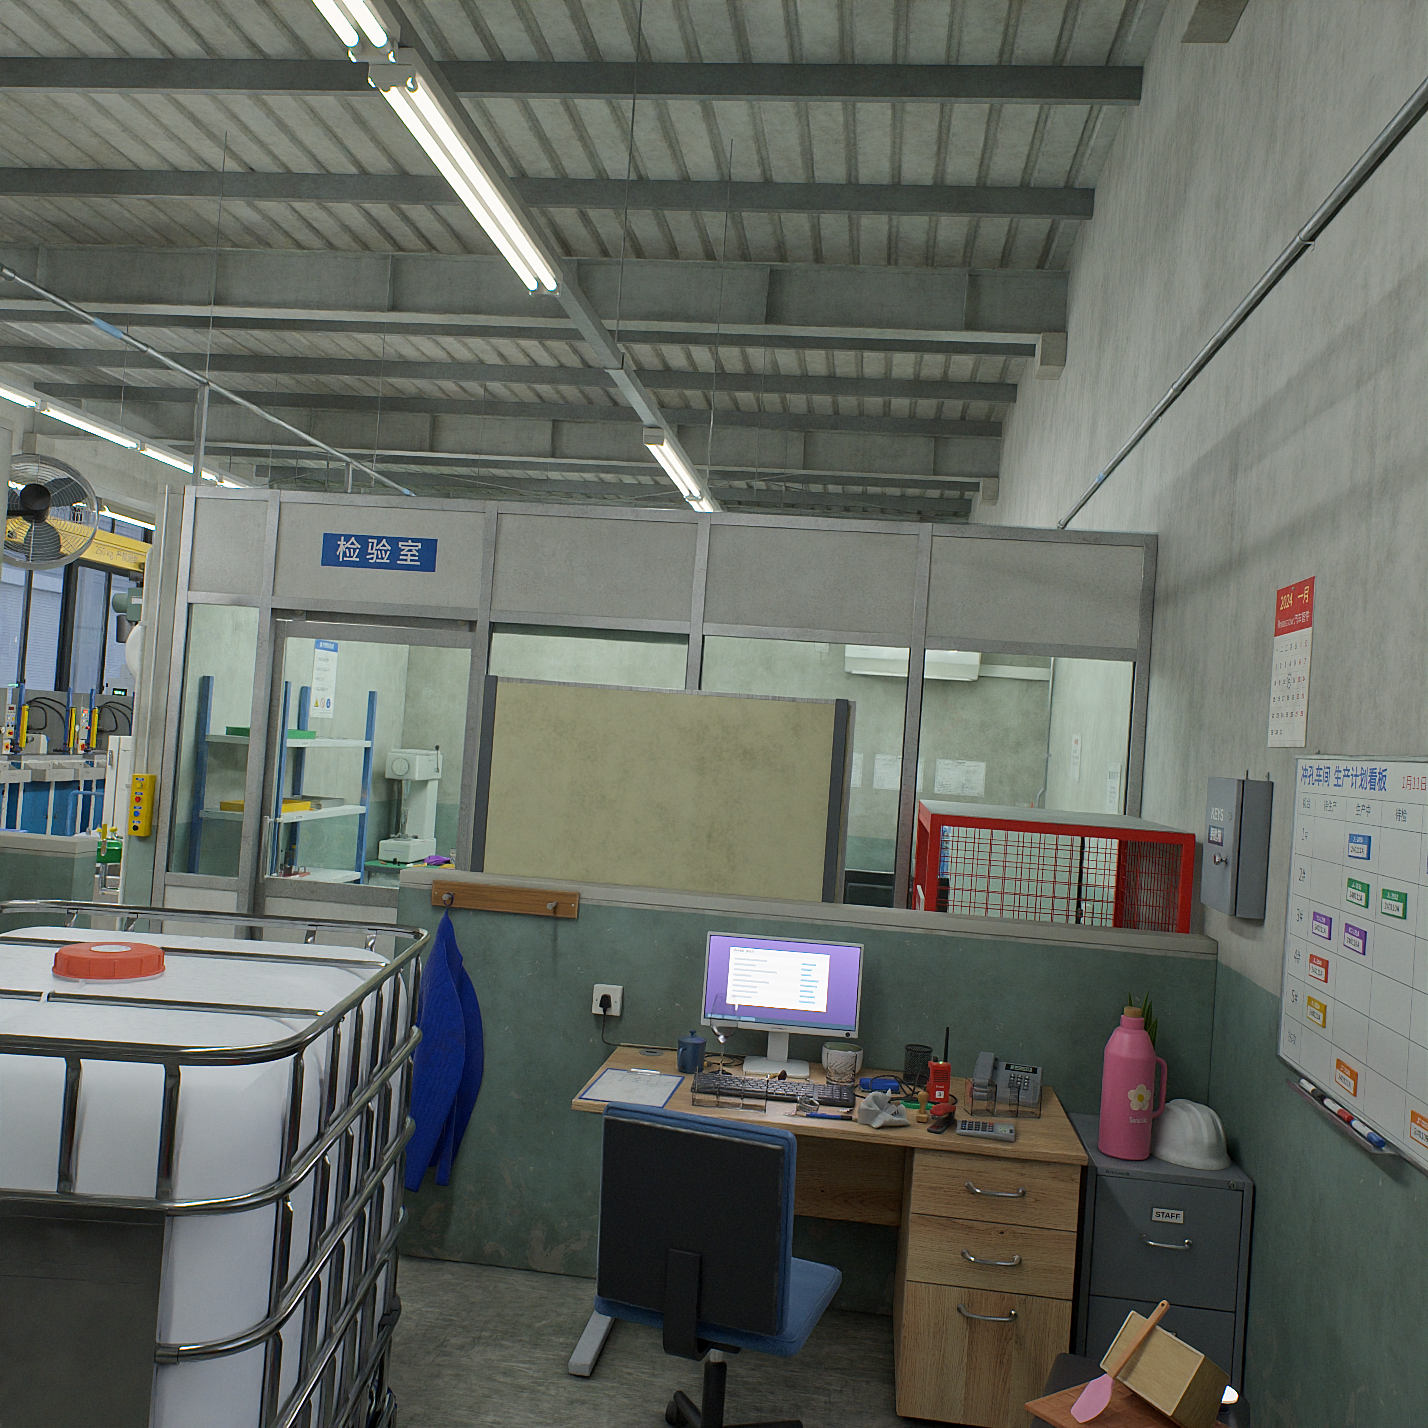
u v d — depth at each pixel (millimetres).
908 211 7598
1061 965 3852
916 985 3901
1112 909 5450
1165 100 5518
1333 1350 2716
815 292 8613
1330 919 2854
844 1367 3539
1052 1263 3209
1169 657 4706
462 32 6269
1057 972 3853
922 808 4766
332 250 8927
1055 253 8474
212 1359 1933
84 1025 2101
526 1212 4023
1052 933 3858
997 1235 3227
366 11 2272
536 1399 3255
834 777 4069
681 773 4148
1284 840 3266
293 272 9058
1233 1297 3289
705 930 3982
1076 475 7409
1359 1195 2636
